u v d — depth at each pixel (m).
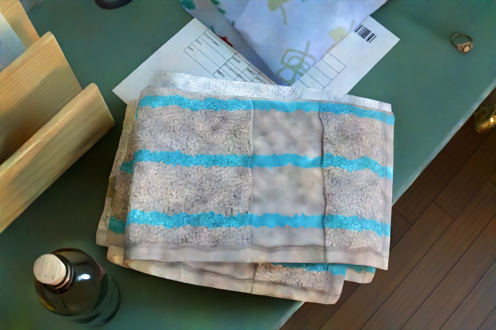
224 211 0.388
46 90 0.425
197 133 0.406
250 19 0.474
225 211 0.388
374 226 0.396
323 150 0.401
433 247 1.239
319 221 0.385
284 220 0.385
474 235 1.247
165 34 0.488
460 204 1.270
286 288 0.388
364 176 0.400
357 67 0.476
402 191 0.445
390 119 0.427
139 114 0.403
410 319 1.190
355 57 0.479
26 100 0.414
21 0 0.514
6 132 0.420
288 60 0.464
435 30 0.488
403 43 0.484
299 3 0.470
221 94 0.434
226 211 0.388
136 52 0.482
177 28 0.490
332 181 0.394
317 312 1.197
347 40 0.485
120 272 0.423
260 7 0.474
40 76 0.409
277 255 0.381
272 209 0.388
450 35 0.487
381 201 0.406
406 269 1.225
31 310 0.414
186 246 0.384
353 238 0.385
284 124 0.408
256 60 0.477
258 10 0.474
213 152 0.401
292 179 0.395
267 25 0.471
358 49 0.482
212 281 0.387
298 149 0.402
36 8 0.498
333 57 0.479
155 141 0.396
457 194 1.277
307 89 0.438
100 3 0.441
